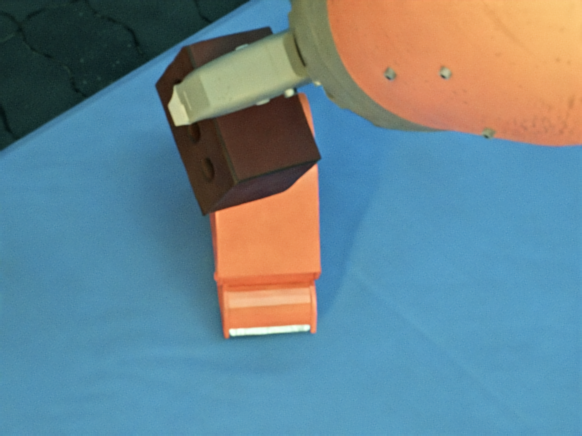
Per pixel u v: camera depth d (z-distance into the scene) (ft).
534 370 3.533
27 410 3.401
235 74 2.254
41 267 3.639
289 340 3.549
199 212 3.763
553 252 3.744
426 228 3.769
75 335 3.527
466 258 3.719
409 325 3.592
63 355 3.493
